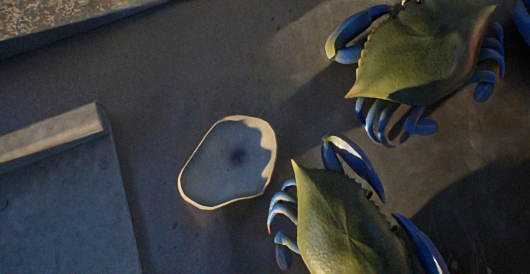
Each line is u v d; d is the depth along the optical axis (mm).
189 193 395
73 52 448
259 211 410
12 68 443
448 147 427
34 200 405
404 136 430
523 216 411
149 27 456
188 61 447
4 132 427
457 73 415
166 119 432
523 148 427
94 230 399
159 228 406
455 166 423
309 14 461
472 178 420
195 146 425
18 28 418
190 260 399
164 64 446
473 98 440
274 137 409
